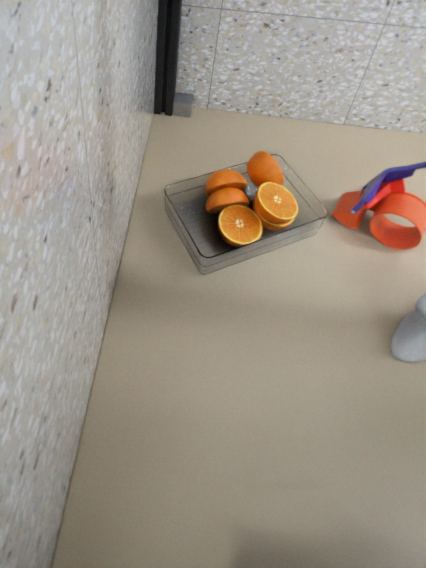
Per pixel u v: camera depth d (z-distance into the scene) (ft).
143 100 2.586
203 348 2.126
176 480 1.769
